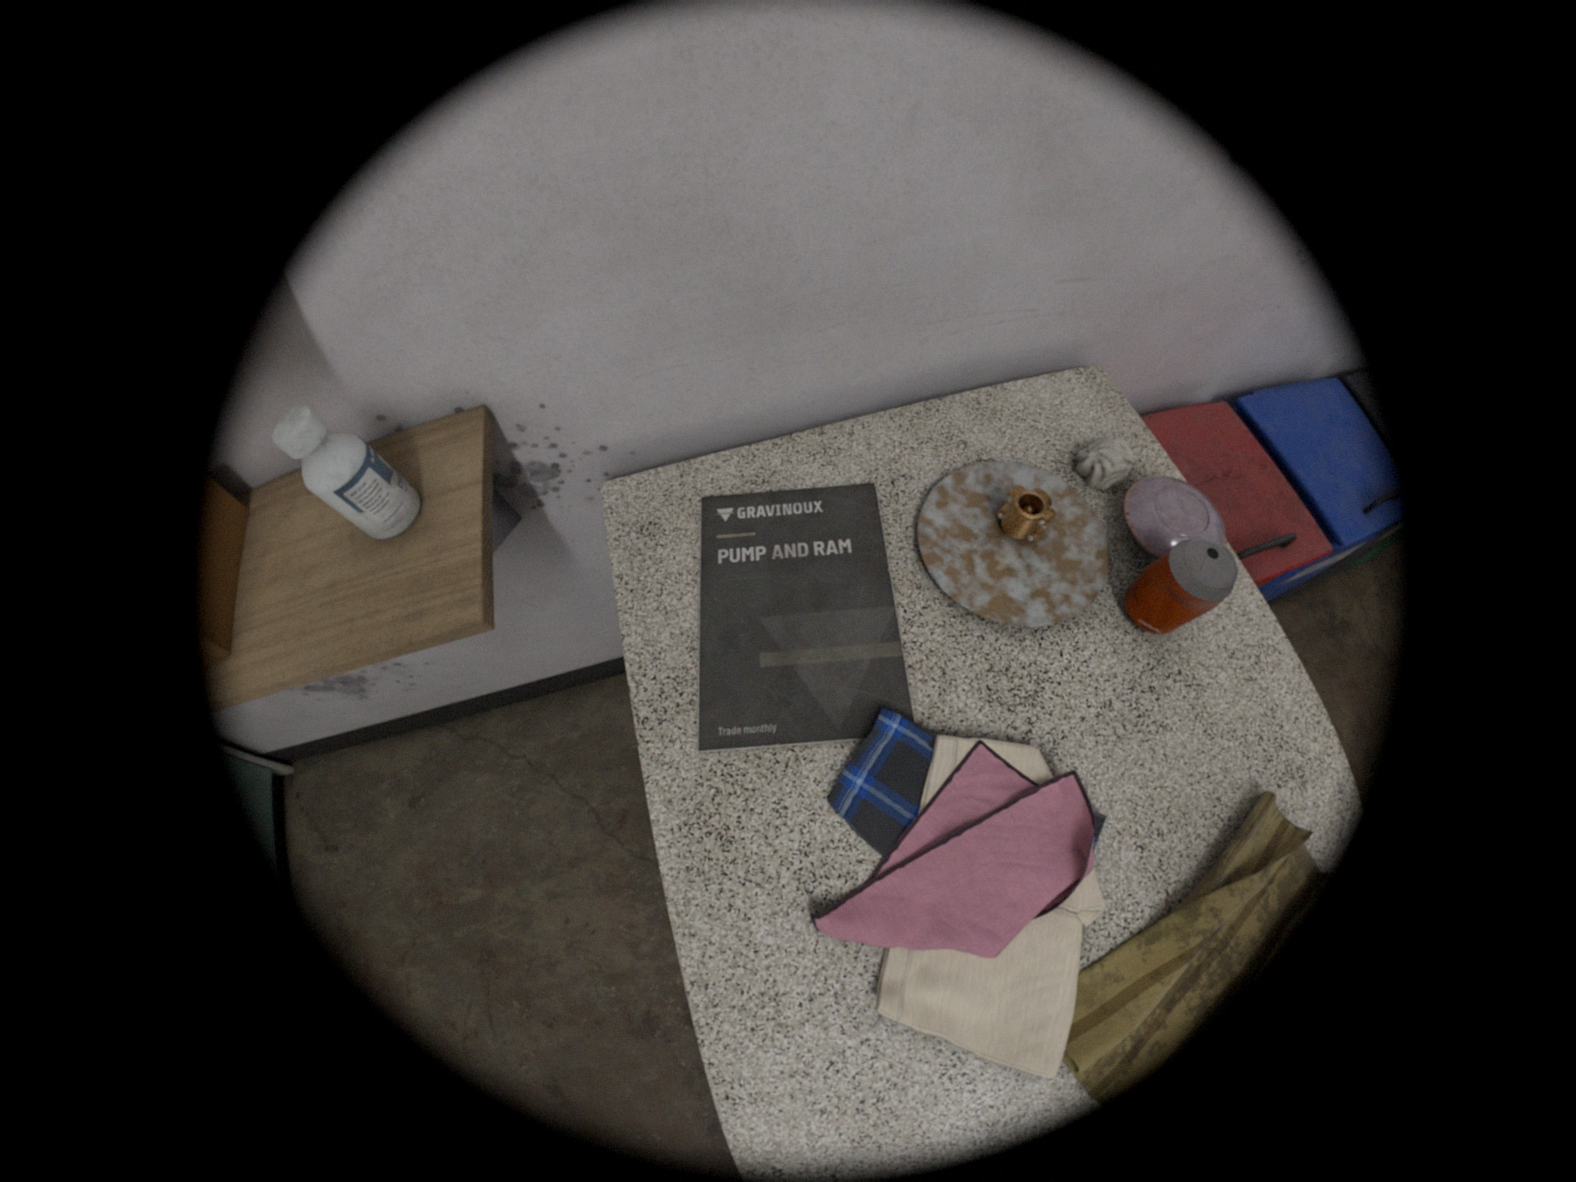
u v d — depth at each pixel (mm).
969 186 463
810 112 374
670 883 449
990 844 430
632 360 539
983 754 472
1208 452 803
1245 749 473
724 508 614
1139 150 454
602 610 995
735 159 393
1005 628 541
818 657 531
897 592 563
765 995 408
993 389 686
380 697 1047
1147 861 437
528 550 768
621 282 460
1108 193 497
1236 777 463
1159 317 692
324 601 428
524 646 1033
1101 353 733
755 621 550
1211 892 402
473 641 956
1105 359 748
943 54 350
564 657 1132
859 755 485
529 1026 963
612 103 331
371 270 372
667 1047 950
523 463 617
